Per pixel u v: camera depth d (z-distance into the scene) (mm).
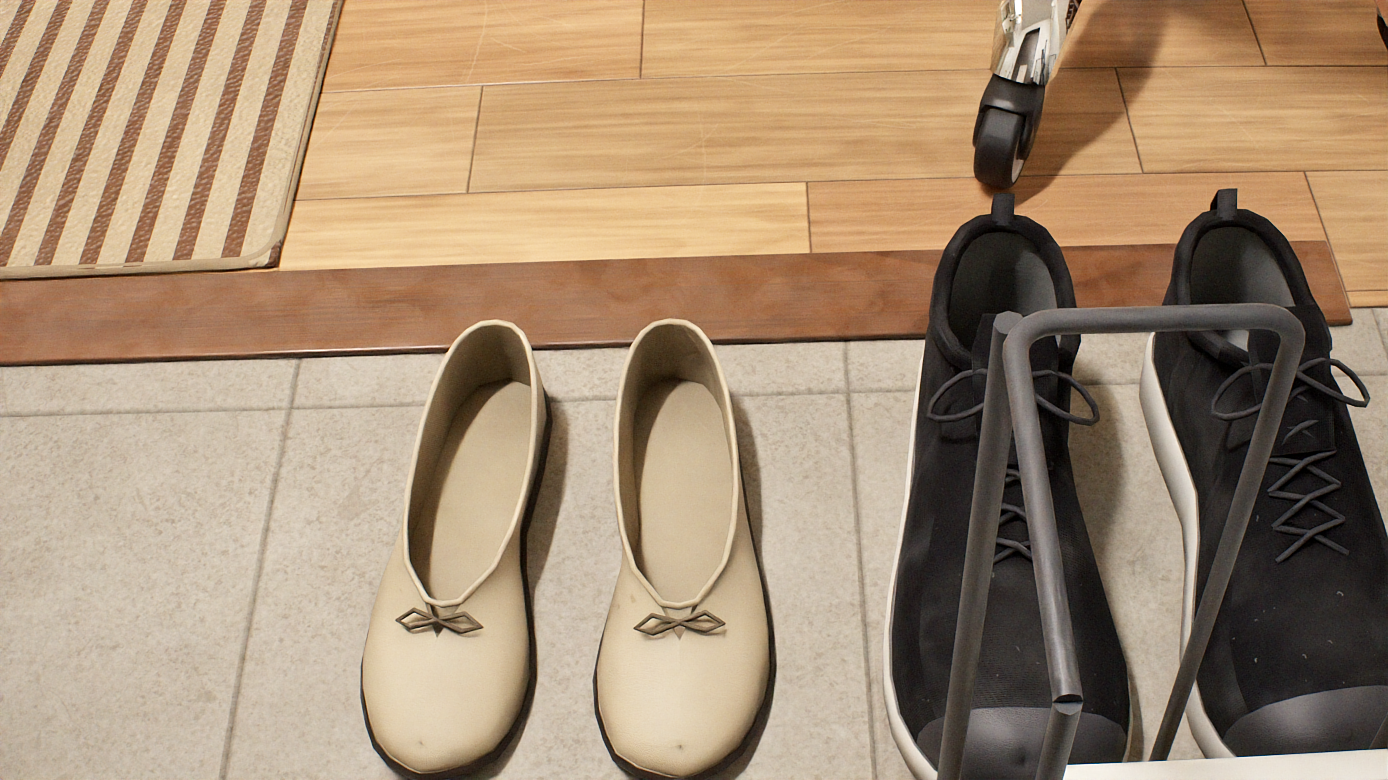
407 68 1143
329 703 820
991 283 910
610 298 990
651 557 868
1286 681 753
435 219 1044
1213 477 828
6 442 931
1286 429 790
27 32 1179
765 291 992
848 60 1139
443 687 790
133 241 1030
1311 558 781
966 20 1167
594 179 1066
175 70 1142
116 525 892
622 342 969
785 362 963
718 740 778
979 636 586
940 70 1132
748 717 795
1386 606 777
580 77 1132
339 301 993
